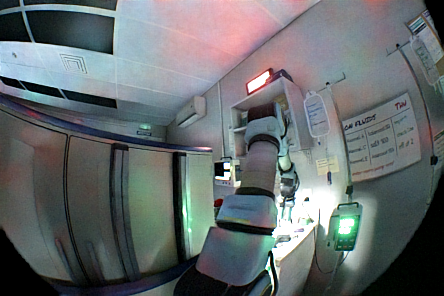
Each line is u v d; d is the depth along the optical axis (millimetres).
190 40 1295
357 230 184
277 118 316
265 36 1234
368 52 468
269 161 241
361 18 461
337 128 649
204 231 297
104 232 130
